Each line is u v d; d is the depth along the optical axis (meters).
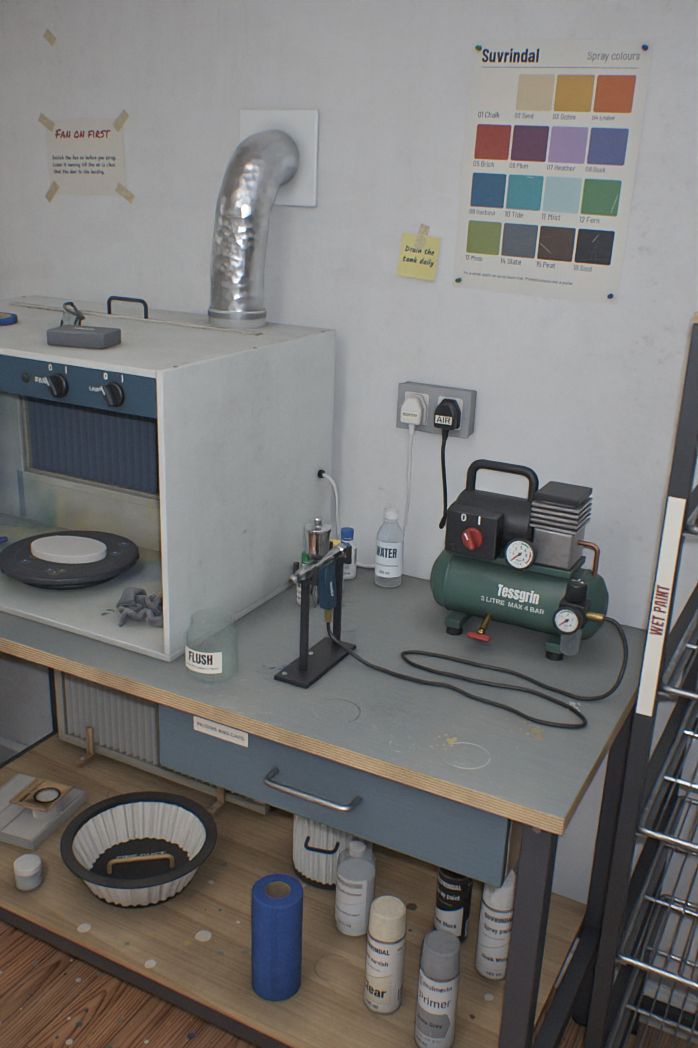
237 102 1.902
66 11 2.026
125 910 1.924
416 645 1.695
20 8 2.077
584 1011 2.015
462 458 1.890
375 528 2.026
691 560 1.738
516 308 1.759
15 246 2.268
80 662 1.596
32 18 2.070
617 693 1.560
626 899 1.439
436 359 1.858
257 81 1.871
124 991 2.070
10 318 1.801
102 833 2.082
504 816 1.292
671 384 1.670
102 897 1.943
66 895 1.958
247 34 1.853
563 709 1.507
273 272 1.970
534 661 1.653
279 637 1.705
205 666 1.530
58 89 2.089
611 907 1.430
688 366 1.171
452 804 1.361
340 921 1.878
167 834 2.114
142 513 2.024
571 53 1.596
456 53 1.684
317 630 1.736
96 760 2.403
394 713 1.479
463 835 1.367
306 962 1.814
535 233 1.704
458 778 1.325
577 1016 2.027
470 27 1.661
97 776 2.341
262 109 1.871
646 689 1.310
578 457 1.782
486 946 1.773
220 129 1.936
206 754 1.558
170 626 1.586
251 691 1.526
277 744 1.481
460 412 1.821
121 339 1.696
